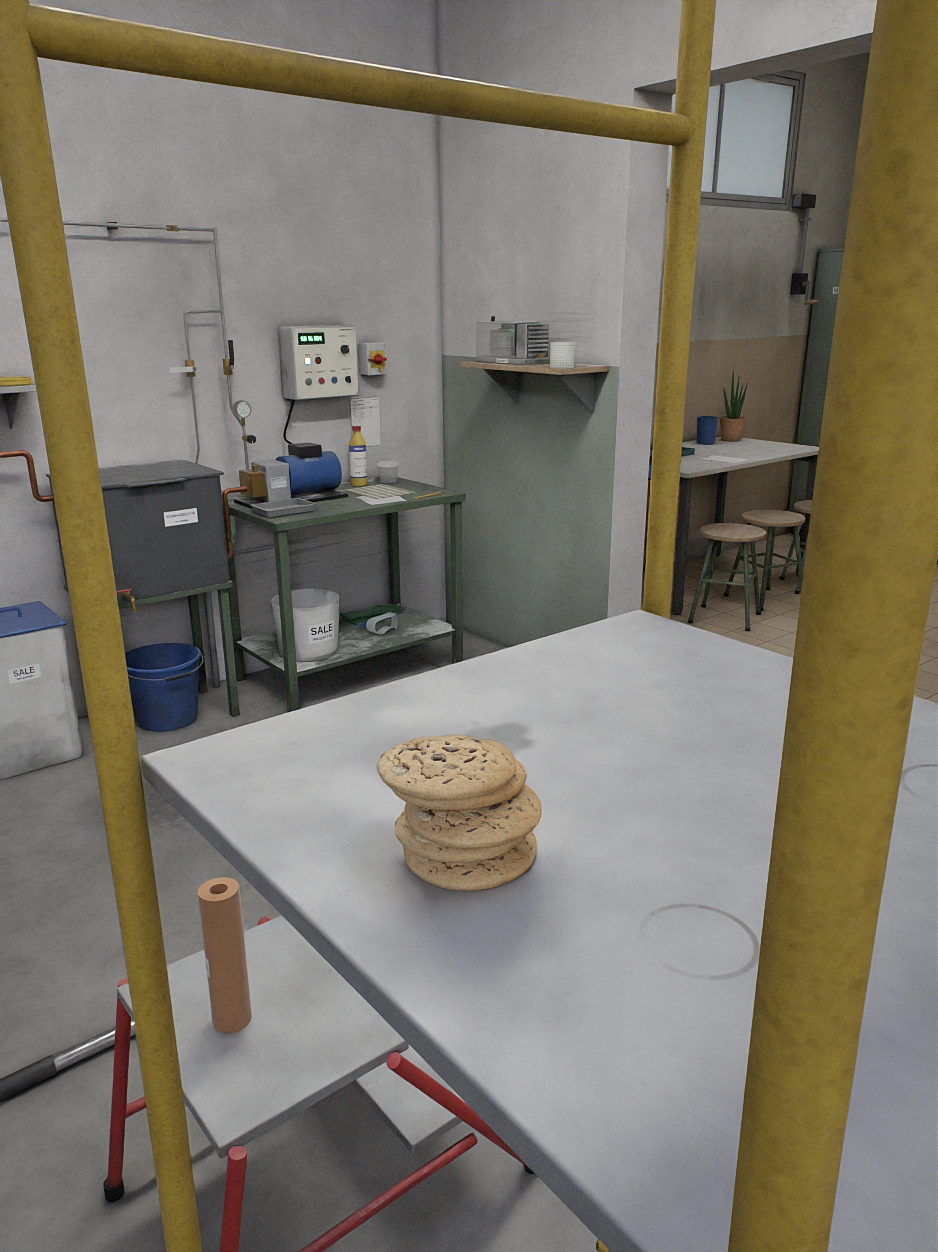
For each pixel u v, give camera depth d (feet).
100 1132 6.146
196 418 11.865
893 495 0.635
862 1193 1.284
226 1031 4.963
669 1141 1.359
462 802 1.888
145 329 11.444
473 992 1.645
